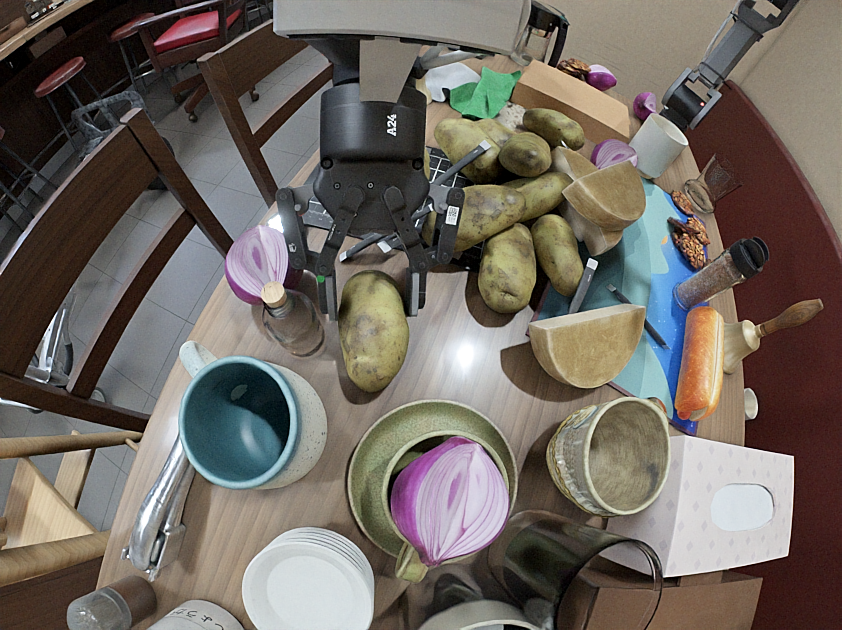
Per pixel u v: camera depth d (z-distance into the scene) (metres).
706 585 0.157
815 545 0.241
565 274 0.274
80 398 0.302
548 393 0.282
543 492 0.245
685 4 0.661
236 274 0.230
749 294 0.657
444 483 0.164
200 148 1.286
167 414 0.225
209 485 0.209
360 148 0.173
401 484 0.162
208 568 0.179
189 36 0.984
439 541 0.149
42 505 0.264
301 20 0.075
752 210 0.683
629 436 0.235
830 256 0.394
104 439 0.534
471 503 0.165
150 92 1.495
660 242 0.389
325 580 0.162
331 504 0.222
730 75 0.790
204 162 1.249
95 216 0.276
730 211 0.788
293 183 0.342
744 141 0.725
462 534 0.151
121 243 1.024
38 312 0.224
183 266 1.028
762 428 0.494
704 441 0.193
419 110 0.180
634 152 0.376
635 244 0.377
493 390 0.277
